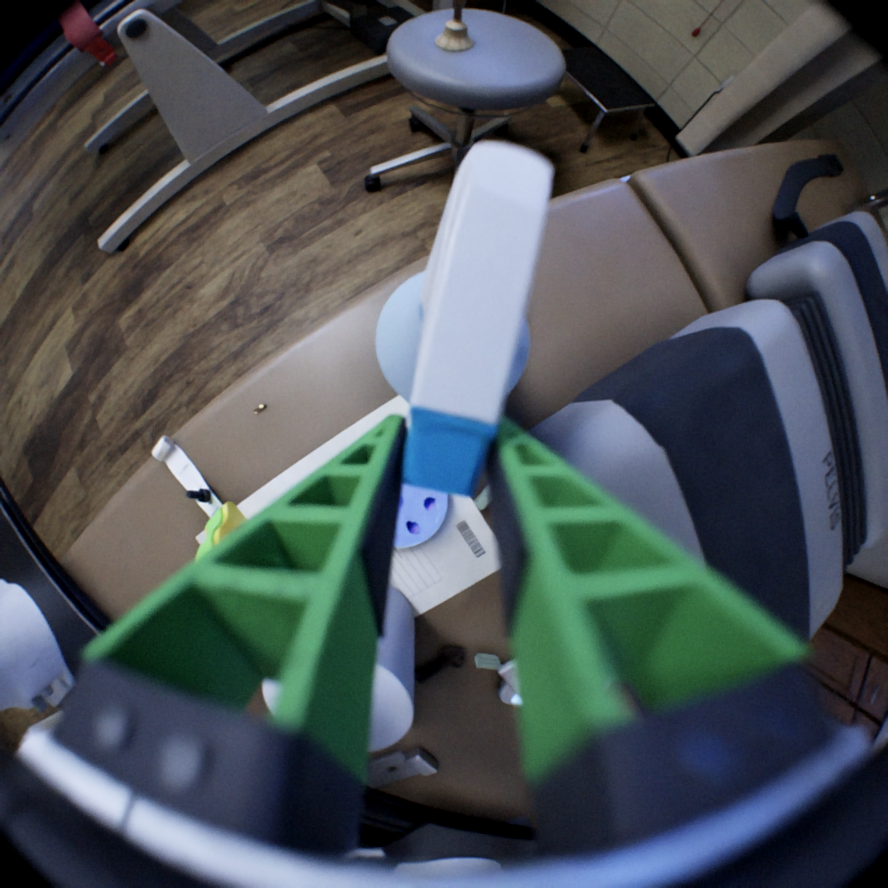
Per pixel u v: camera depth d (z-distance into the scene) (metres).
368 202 0.959
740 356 0.175
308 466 0.285
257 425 0.278
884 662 0.497
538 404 0.294
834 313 0.192
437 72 0.441
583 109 0.961
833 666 0.796
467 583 0.305
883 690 0.478
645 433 0.177
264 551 0.050
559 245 0.282
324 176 0.934
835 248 0.181
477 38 0.430
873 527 0.222
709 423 0.174
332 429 0.284
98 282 0.881
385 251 0.982
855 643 0.665
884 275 0.186
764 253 0.298
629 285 0.290
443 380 0.071
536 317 0.287
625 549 0.051
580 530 0.053
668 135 0.967
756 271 0.267
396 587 0.301
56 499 0.945
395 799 0.324
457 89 0.463
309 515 0.052
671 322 0.297
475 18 0.419
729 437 0.176
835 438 0.206
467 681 0.317
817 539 0.198
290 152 0.908
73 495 0.955
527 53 0.442
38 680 0.181
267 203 0.927
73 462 0.943
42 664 0.197
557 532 0.053
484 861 0.304
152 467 0.273
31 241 0.777
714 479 0.177
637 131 0.930
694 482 0.176
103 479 0.966
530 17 0.871
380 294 0.276
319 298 0.982
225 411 0.274
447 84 0.455
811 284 0.199
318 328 0.277
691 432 0.173
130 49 0.240
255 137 0.883
